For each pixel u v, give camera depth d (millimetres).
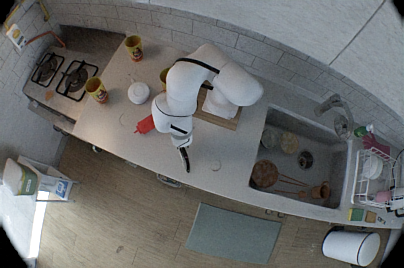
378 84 314
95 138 821
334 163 1039
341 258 1177
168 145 842
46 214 1379
